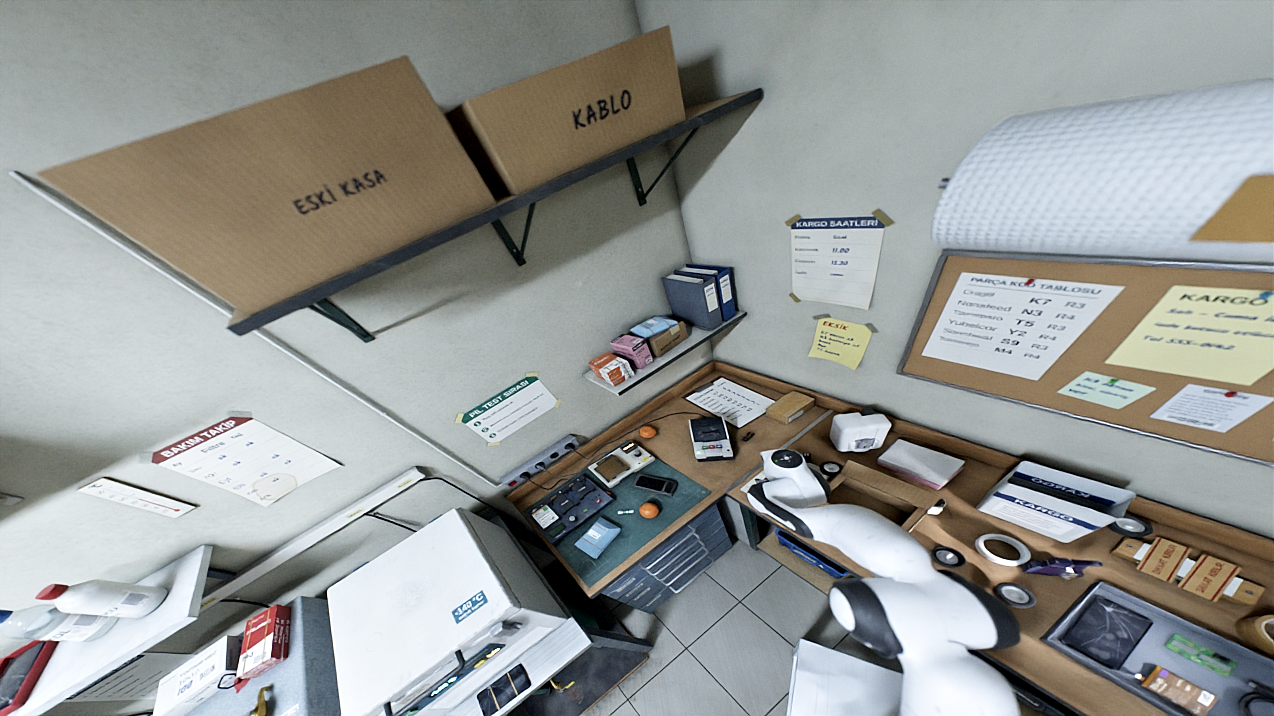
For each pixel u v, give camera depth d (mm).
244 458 899
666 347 1269
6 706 734
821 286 1034
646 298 1307
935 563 935
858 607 542
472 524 1149
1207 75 445
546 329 1157
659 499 1311
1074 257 631
